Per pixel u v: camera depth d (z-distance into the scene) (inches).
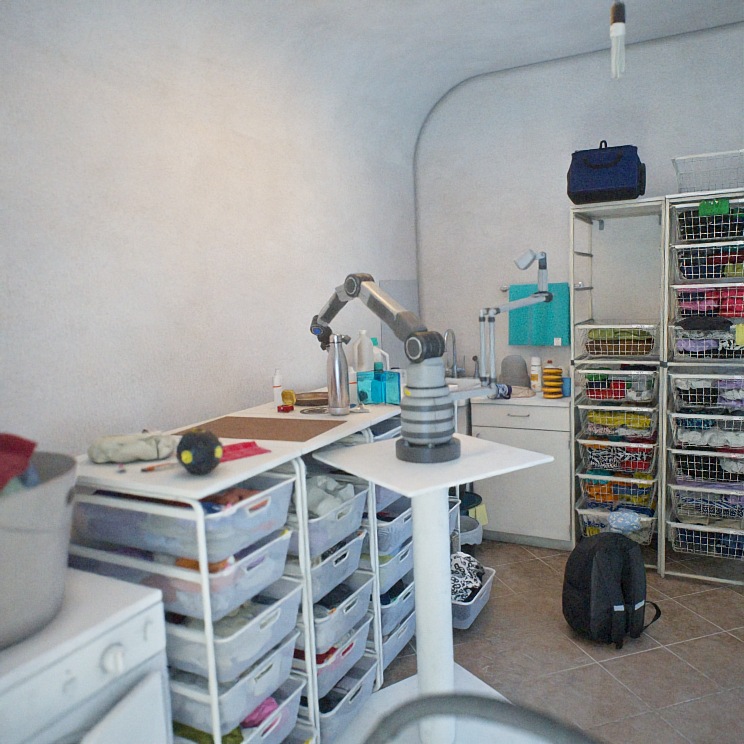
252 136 110.11
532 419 140.33
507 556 141.42
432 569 79.50
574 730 32.86
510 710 33.68
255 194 111.13
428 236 169.03
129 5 81.56
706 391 119.53
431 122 164.67
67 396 79.71
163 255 93.02
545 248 155.58
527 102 153.15
